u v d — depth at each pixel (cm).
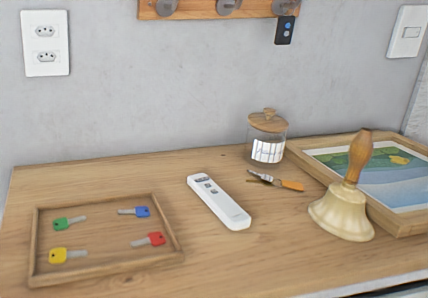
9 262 38.9
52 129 59.0
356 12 64.0
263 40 61.8
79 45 55.0
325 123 71.7
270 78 64.9
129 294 34.9
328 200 45.1
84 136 60.7
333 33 64.5
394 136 67.2
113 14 54.4
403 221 43.0
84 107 58.8
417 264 39.4
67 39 53.4
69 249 40.3
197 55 60.0
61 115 58.4
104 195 51.3
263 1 57.6
